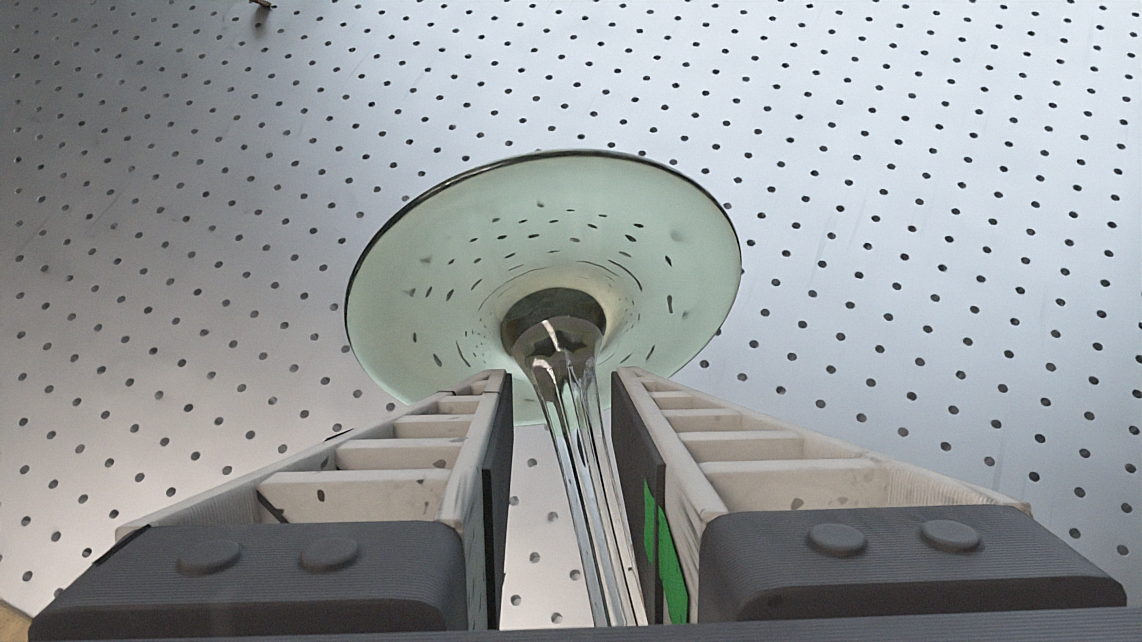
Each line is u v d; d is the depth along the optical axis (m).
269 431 0.501
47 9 0.735
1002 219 0.546
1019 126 0.586
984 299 0.515
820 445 0.090
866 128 0.595
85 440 0.506
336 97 0.649
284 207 0.593
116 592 0.055
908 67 0.624
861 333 0.508
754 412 0.104
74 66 0.691
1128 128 0.579
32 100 0.673
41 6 0.738
